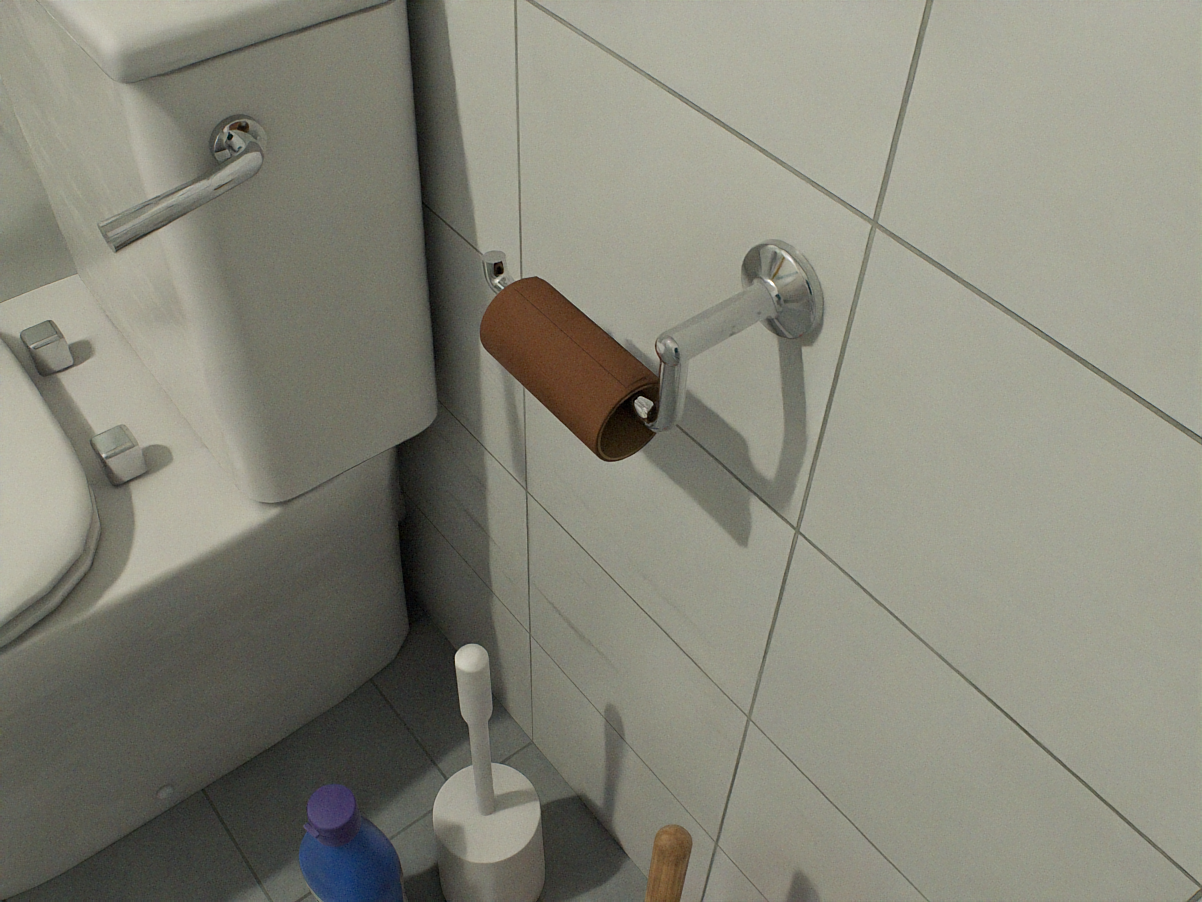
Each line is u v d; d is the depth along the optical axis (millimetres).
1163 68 339
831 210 481
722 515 668
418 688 1221
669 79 526
